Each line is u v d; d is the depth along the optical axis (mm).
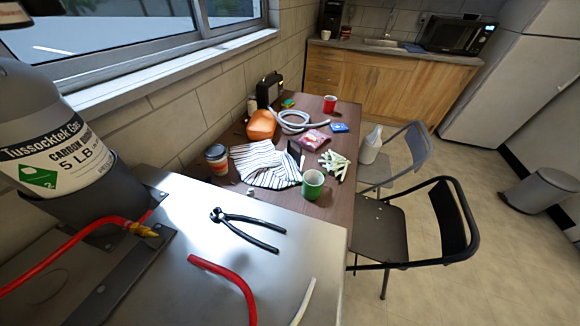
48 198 317
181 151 763
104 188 360
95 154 342
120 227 420
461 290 1146
